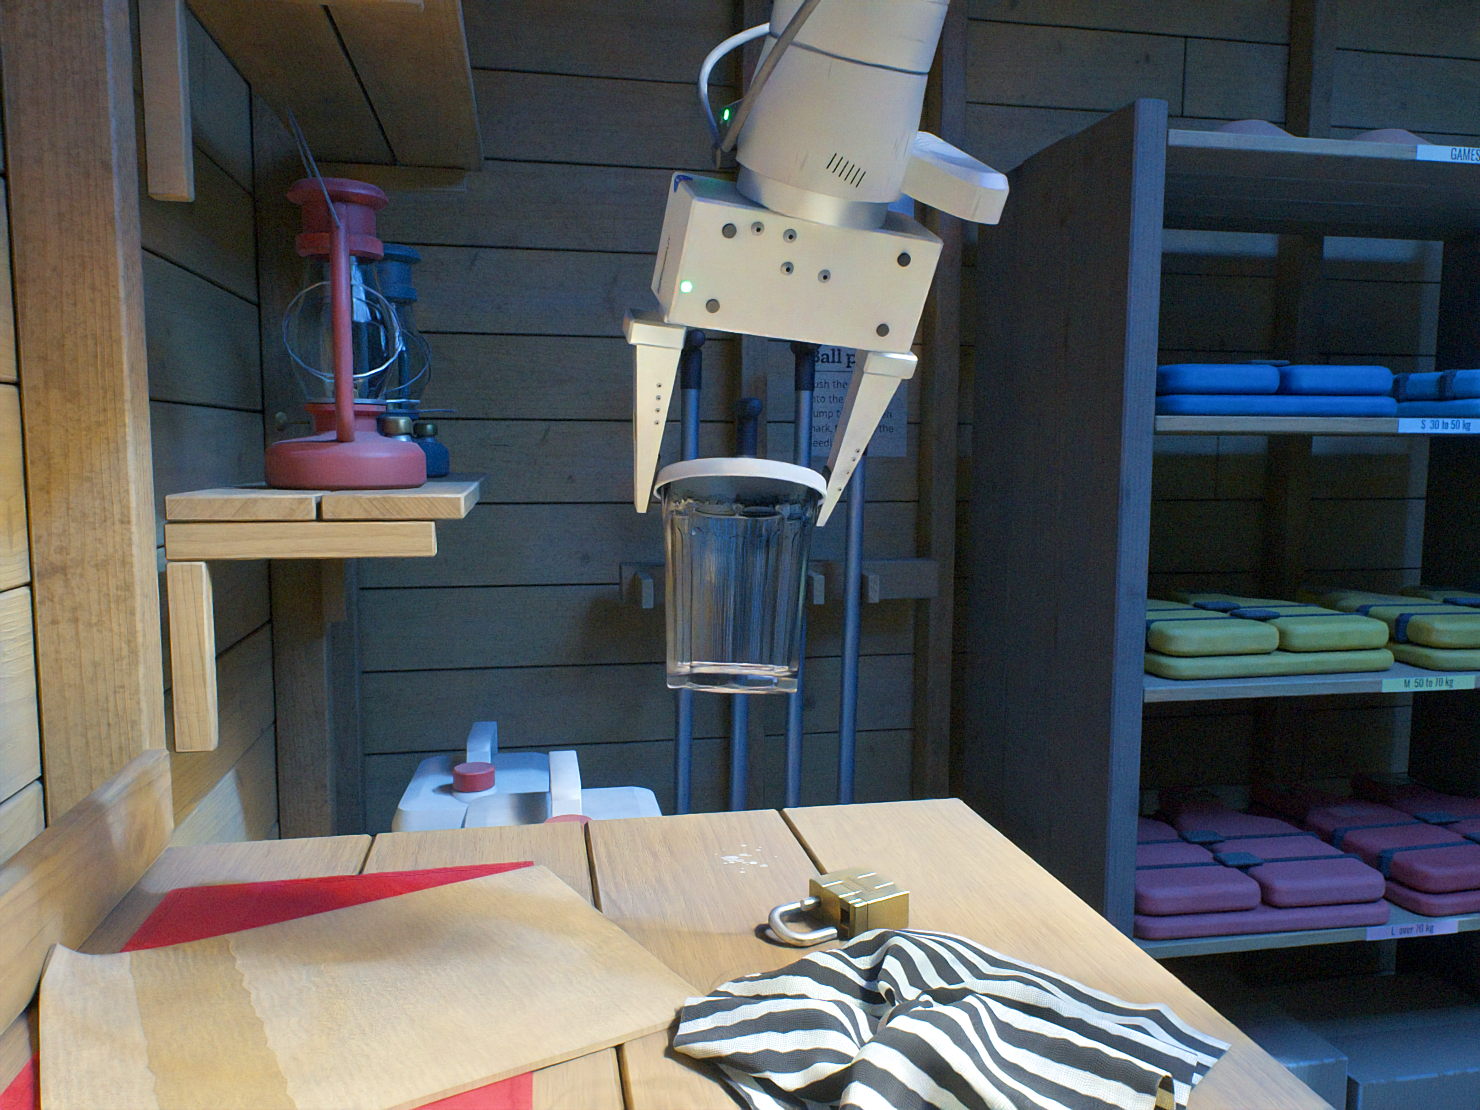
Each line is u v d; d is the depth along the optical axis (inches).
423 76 42.92
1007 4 76.02
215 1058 19.53
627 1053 20.09
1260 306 82.04
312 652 59.26
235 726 51.49
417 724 73.10
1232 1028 21.08
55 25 29.26
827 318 19.77
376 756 72.82
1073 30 77.16
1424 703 82.92
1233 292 81.50
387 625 72.11
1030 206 66.05
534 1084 19.11
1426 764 82.83
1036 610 66.01
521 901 26.20
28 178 29.49
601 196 72.03
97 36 29.48
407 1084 18.69
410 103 46.35
